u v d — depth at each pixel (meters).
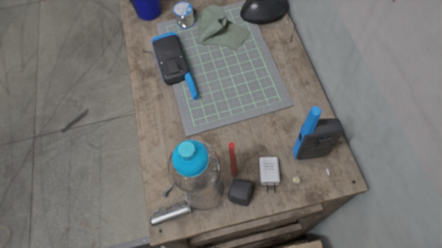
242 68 0.667
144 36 0.728
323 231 0.888
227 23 0.722
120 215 1.300
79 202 1.335
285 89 0.636
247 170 0.569
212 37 0.707
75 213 1.316
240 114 0.617
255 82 0.649
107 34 1.749
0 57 1.725
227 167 0.574
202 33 0.694
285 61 0.671
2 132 1.513
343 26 0.505
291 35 0.702
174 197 0.556
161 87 0.662
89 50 1.706
